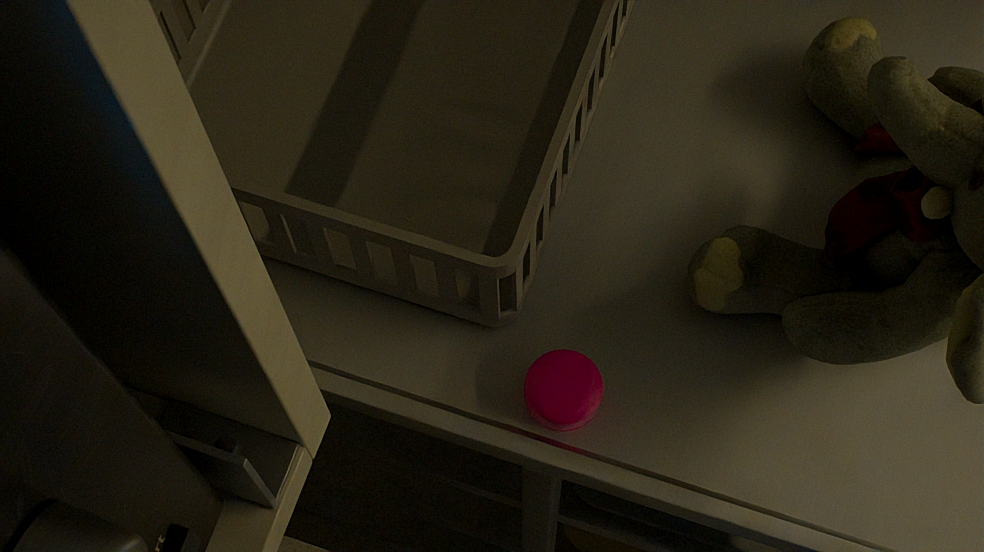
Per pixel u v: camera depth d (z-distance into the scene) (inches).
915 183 32.11
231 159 37.83
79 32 9.97
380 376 35.90
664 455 35.05
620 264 36.69
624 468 34.52
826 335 33.35
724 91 38.19
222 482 19.46
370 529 57.59
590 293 36.46
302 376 18.88
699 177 37.41
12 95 11.54
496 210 37.13
